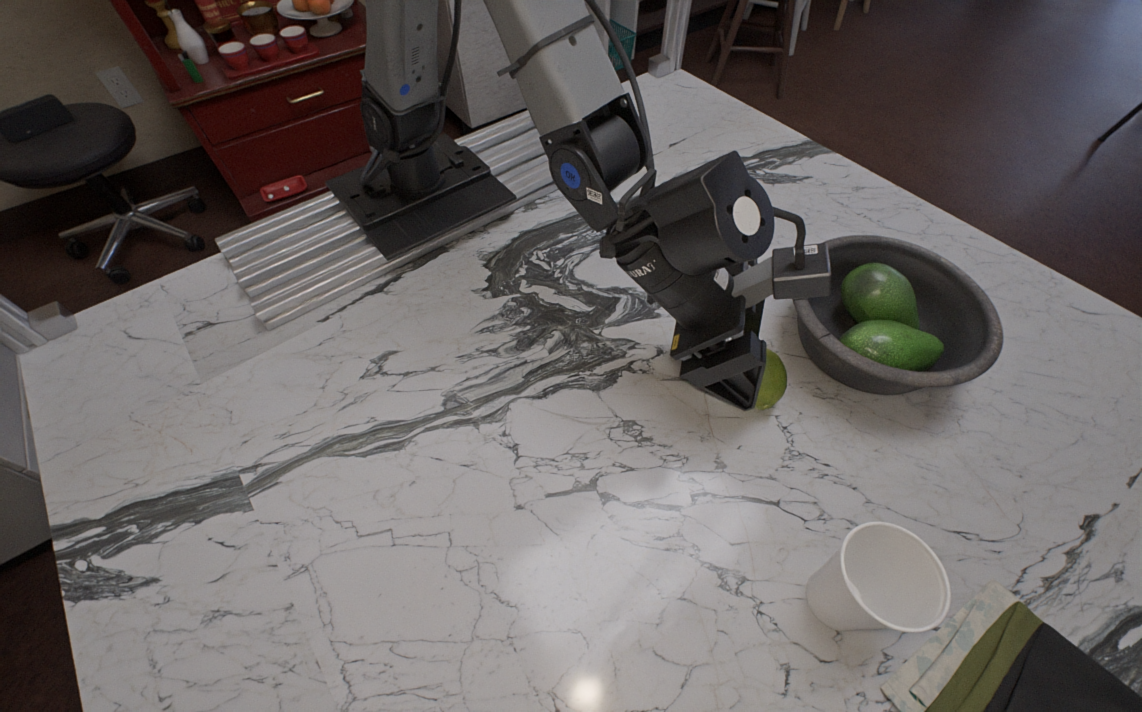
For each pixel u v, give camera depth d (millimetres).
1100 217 1777
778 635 408
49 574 1113
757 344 423
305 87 1560
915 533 453
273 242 658
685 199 343
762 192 354
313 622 414
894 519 460
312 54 1511
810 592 413
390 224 641
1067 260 1656
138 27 1279
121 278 1595
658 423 518
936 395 535
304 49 1507
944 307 536
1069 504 468
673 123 836
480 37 1723
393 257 612
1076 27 2632
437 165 656
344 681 391
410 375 553
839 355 467
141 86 1668
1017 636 394
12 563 1119
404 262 647
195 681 391
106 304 614
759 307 496
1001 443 503
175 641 407
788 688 387
